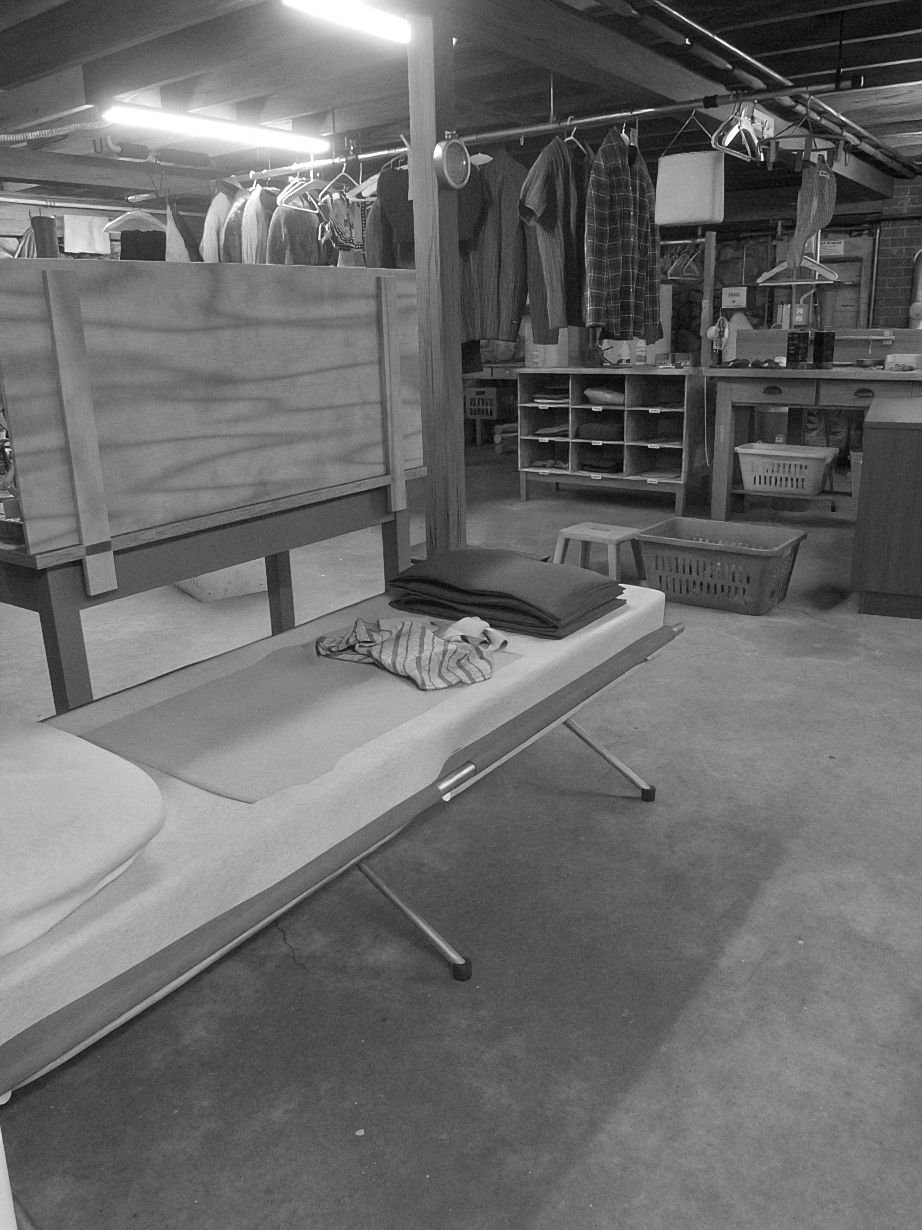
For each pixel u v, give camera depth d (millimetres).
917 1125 1323
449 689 1722
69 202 6610
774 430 6906
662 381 5807
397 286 2352
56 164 4723
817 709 2776
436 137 2416
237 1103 1412
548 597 2011
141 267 1752
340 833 1351
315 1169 1294
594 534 4078
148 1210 1231
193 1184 1271
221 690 1749
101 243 6816
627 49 3097
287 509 2207
